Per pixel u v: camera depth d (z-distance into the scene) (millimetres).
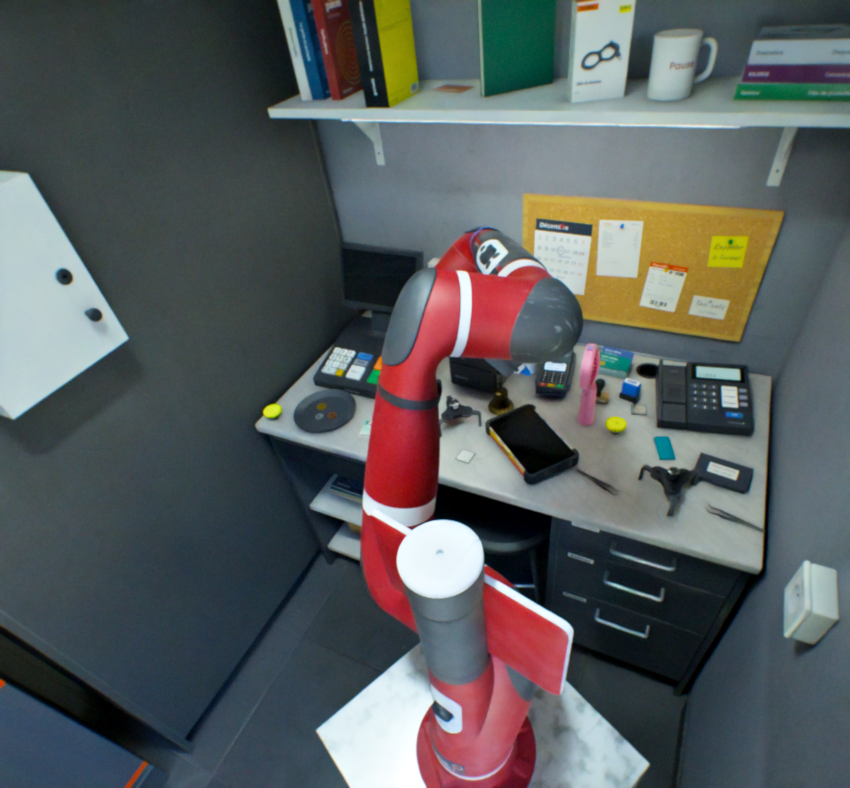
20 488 967
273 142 1317
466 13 1159
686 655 1378
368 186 1549
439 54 1236
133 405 1135
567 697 963
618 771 874
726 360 1452
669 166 1195
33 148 864
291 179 1402
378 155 1465
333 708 1627
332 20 1131
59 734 1178
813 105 865
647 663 1492
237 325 1349
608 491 1175
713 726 1162
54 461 1011
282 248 1431
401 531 577
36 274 843
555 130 1242
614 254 1368
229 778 1517
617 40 946
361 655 1738
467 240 963
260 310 1410
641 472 1176
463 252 978
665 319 1431
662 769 1433
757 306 1321
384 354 652
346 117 1161
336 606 1873
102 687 1230
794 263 1222
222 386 1350
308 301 1580
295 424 1446
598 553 1237
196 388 1277
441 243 1577
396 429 666
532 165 1317
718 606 1184
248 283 1350
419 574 478
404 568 486
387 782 895
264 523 1634
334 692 1661
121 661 1262
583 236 1370
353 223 1660
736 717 1007
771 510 1136
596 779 869
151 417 1182
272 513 1659
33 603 1037
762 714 866
